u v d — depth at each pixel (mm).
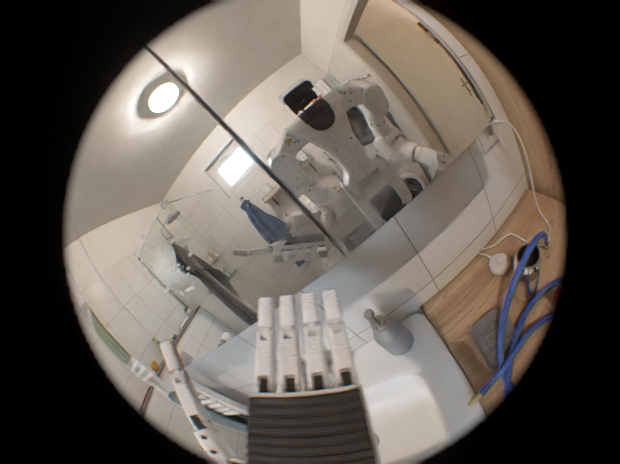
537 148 207
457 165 316
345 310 421
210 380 550
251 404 83
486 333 236
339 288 398
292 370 112
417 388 325
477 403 140
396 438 245
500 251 330
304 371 316
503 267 287
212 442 53
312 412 78
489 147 291
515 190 336
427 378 270
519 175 320
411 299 424
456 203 344
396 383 335
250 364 493
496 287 287
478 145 299
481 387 163
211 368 512
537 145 201
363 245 366
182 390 85
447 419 160
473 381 188
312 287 394
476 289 331
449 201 342
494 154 304
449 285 404
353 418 72
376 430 301
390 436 261
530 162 268
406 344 346
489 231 374
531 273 165
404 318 447
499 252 331
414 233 363
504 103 236
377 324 343
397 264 386
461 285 374
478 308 296
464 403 164
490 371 173
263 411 78
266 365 116
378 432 292
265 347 128
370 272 388
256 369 113
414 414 280
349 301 412
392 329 343
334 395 87
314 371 111
